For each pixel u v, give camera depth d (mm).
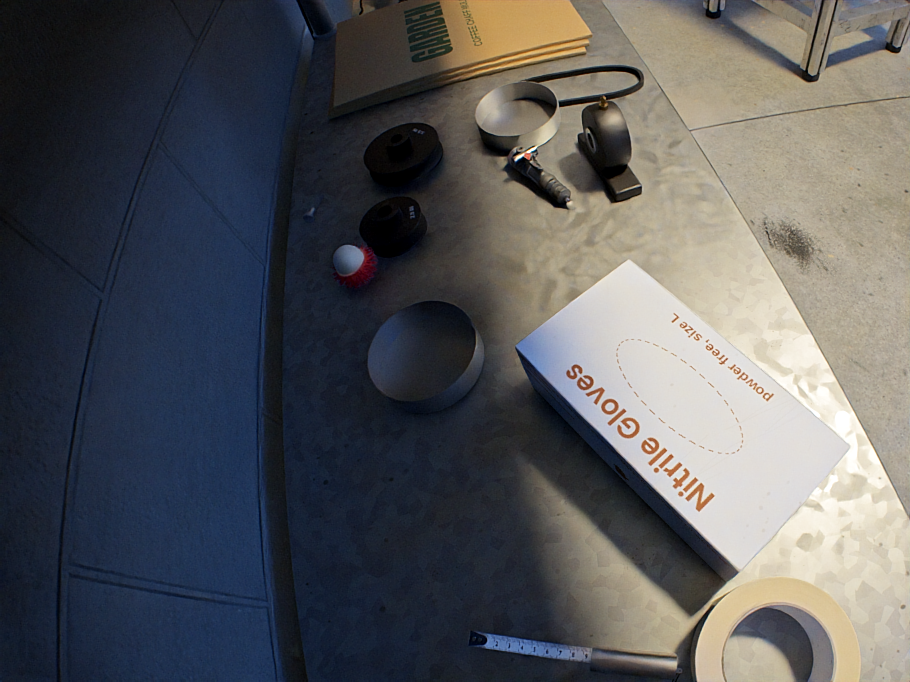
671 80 1032
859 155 937
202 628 300
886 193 892
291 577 435
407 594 384
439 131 627
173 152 392
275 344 534
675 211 561
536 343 402
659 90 665
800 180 898
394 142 580
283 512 459
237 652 326
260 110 599
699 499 350
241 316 474
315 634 365
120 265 306
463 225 551
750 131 957
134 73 336
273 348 527
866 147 949
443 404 445
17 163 210
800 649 372
